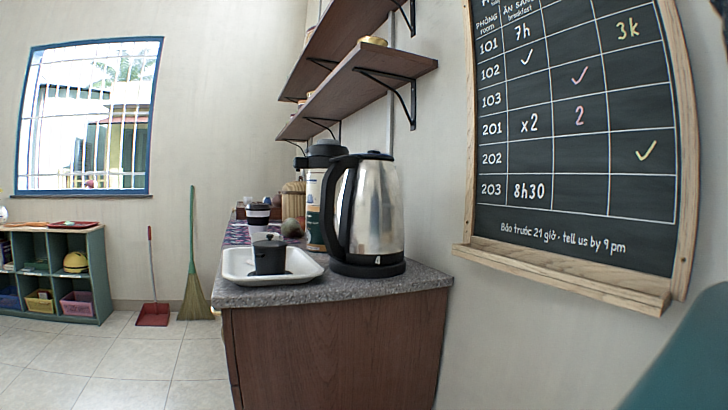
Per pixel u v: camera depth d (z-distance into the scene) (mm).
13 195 1505
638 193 292
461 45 630
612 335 321
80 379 1061
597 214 352
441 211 725
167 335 1774
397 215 660
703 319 91
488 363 552
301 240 1051
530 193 469
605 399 307
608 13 293
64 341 1330
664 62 234
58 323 1507
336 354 580
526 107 468
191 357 1571
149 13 1869
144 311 2009
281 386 540
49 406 779
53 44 1548
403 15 800
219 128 2222
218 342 1808
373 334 607
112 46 1846
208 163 2214
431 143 761
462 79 638
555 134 417
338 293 555
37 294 1548
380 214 637
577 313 383
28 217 1601
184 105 2095
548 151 432
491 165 555
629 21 266
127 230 1993
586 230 369
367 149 1137
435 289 658
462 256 557
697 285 214
